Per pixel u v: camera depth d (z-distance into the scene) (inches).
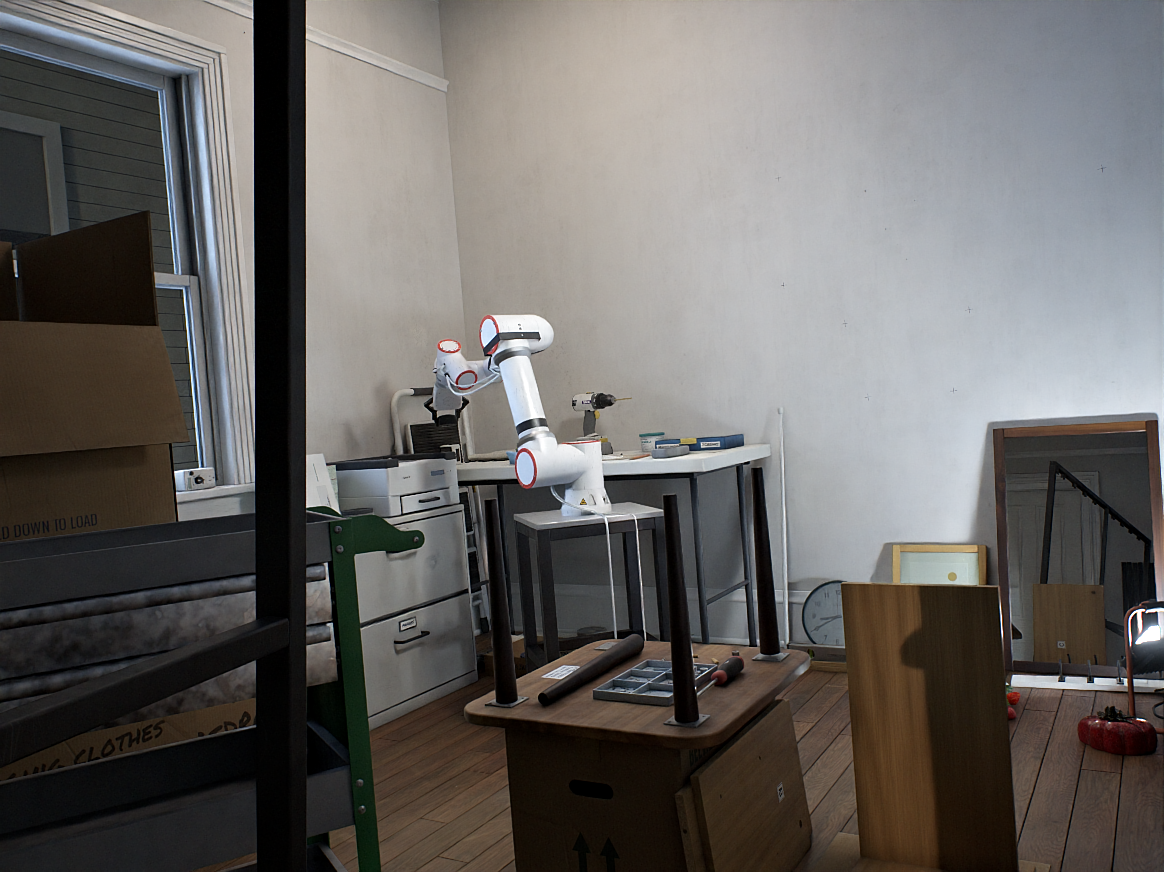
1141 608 97.94
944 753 70.40
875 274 131.20
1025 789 85.49
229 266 124.12
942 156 126.00
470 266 164.91
